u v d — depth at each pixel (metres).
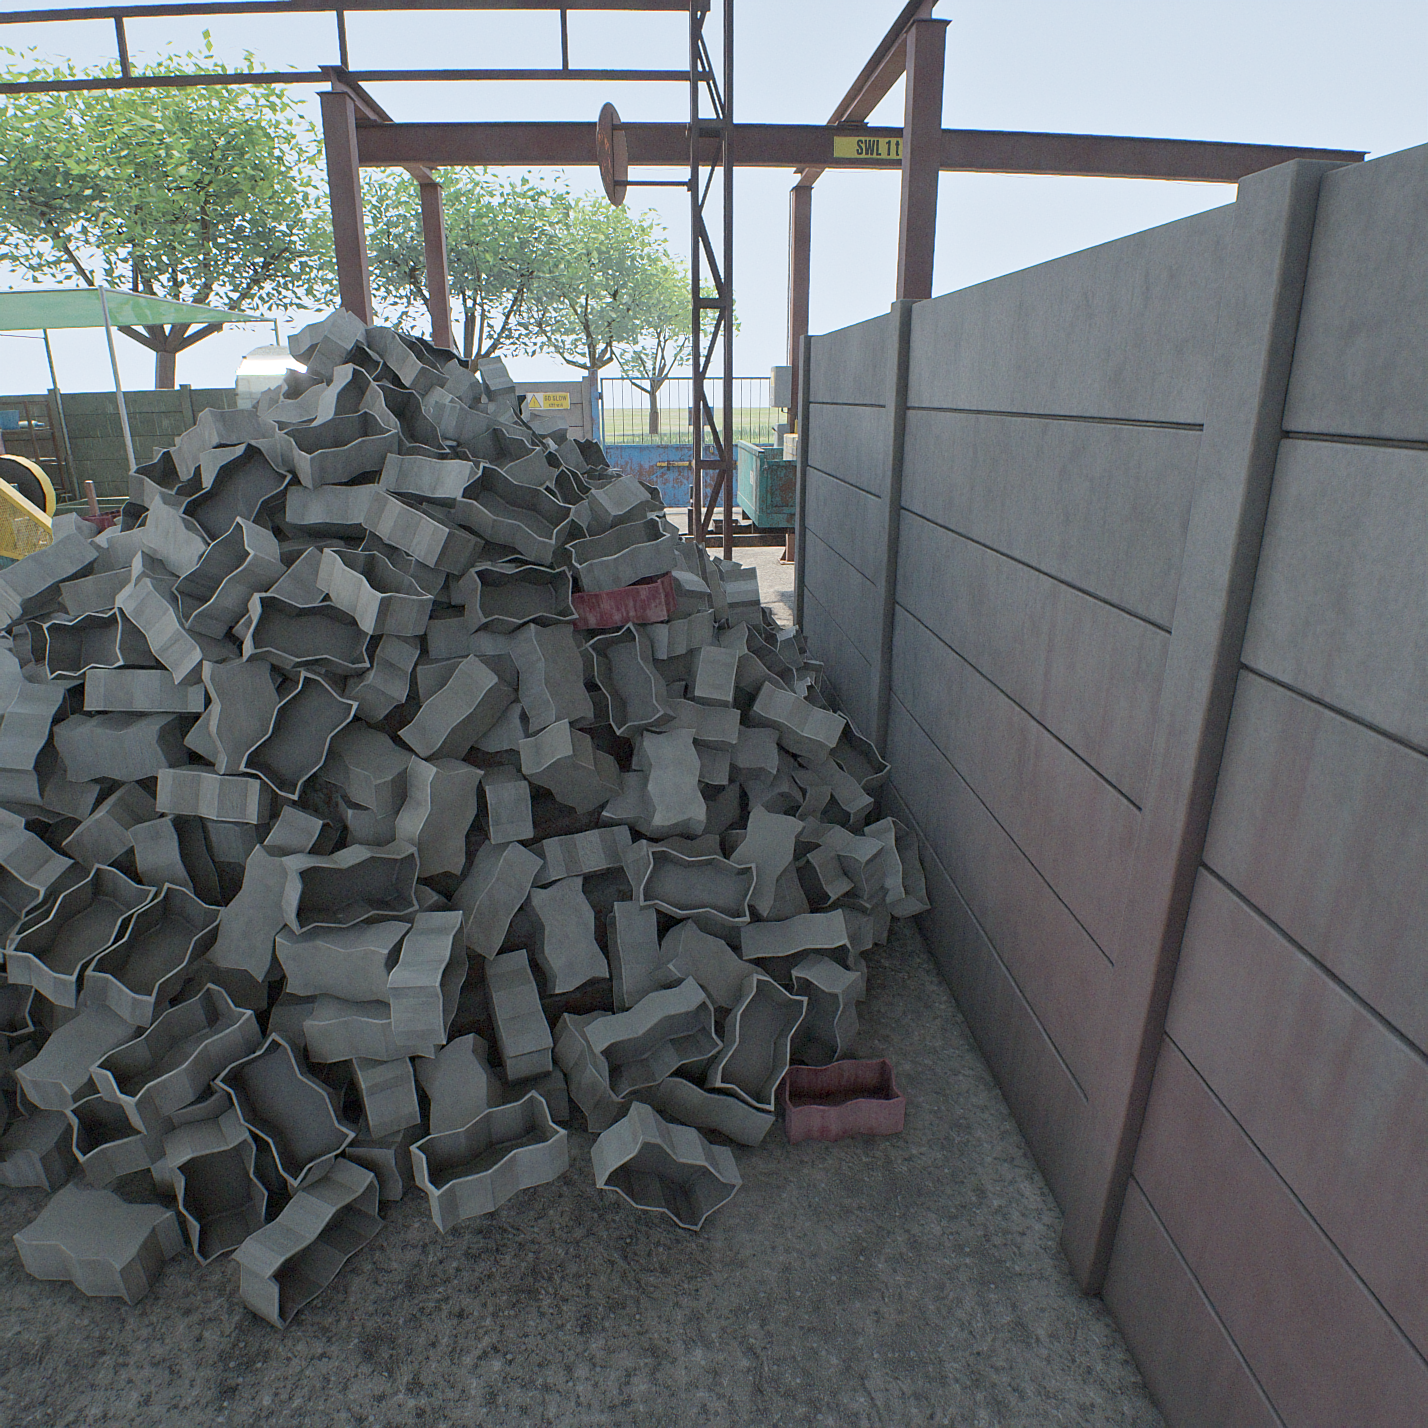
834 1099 2.179
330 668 2.191
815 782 2.873
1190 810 1.334
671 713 2.415
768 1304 1.677
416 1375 1.542
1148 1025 1.465
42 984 1.739
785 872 2.424
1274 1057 1.187
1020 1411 1.478
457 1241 1.806
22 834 1.899
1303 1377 1.118
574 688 2.337
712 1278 1.730
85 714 2.604
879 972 2.670
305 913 1.943
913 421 2.793
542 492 2.346
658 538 2.581
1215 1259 1.317
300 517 2.393
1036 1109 1.979
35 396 11.735
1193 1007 1.377
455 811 2.160
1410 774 0.960
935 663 2.652
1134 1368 1.541
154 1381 1.514
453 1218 1.672
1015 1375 1.537
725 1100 2.012
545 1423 1.468
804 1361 1.570
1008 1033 2.138
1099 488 1.641
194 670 2.160
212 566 2.227
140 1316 1.629
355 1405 1.489
